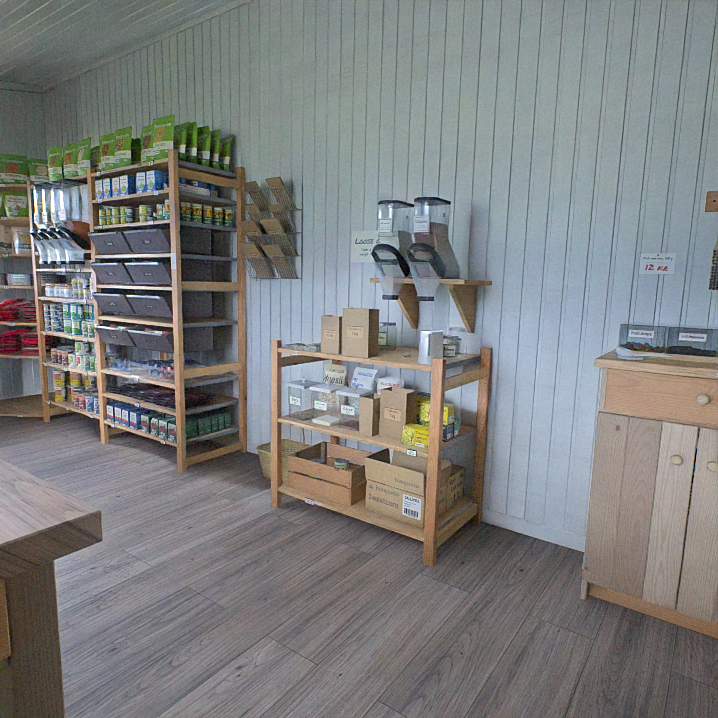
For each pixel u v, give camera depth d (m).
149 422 3.153
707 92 1.781
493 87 2.201
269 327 3.146
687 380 1.574
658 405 1.627
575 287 2.095
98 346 3.367
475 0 2.206
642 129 1.900
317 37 2.714
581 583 1.950
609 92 1.950
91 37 3.406
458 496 2.405
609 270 2.018
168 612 1.723
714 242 1.811
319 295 2.888
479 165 2.273
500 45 2.172
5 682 0.568
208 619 1.692
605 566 1.774
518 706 1.370
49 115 4.427
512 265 2.236
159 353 3.855
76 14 3.021
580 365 2.123
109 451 3.315
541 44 2.078
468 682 1.449
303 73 2.791
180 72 3.372
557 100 2.065
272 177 2.821
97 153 3.340
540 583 1.944
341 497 2.347
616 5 1.906
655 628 1.700
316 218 2.841
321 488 2.408
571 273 2.098
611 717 1.341
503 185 2.221
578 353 2.116
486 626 1.690
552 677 1.475
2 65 3.813
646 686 1.449
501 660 1.537
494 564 2.070
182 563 2.023
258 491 2.737
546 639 1.634
